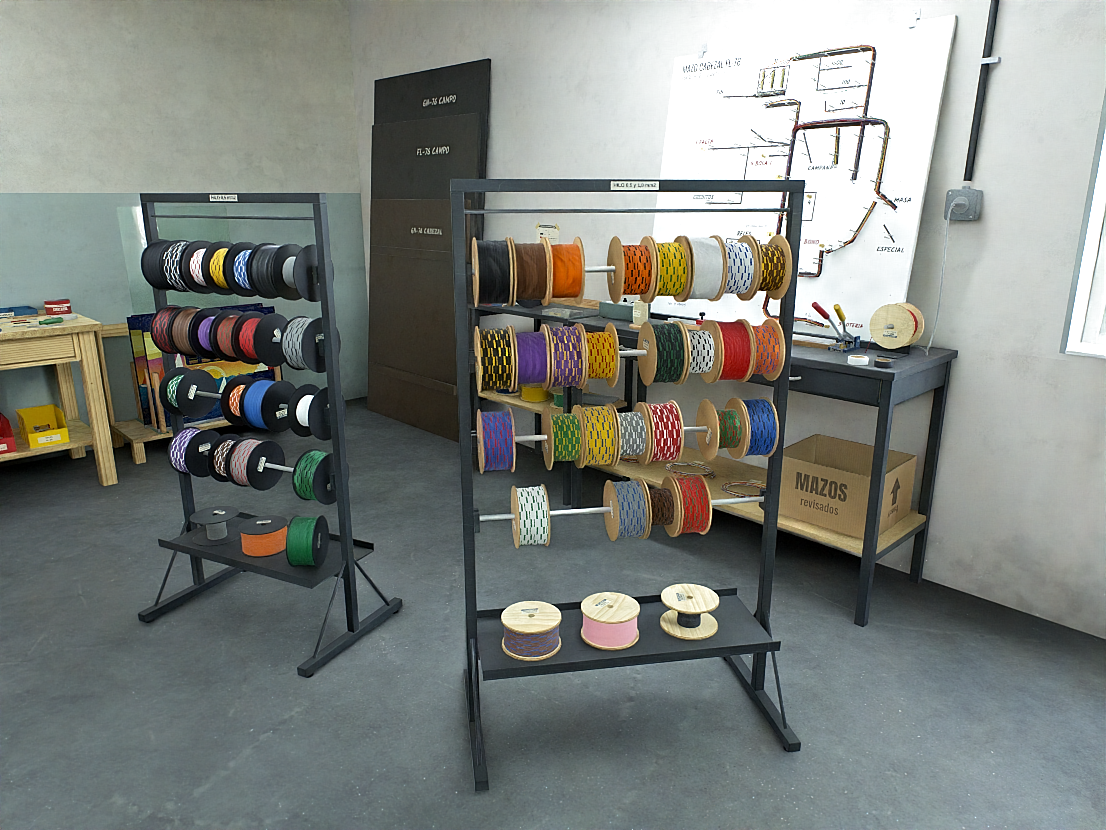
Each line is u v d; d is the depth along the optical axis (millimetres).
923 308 2460
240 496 3344
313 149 4453
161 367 3789
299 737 1858
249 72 4132
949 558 2549
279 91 4259
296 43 4272
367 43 4364
